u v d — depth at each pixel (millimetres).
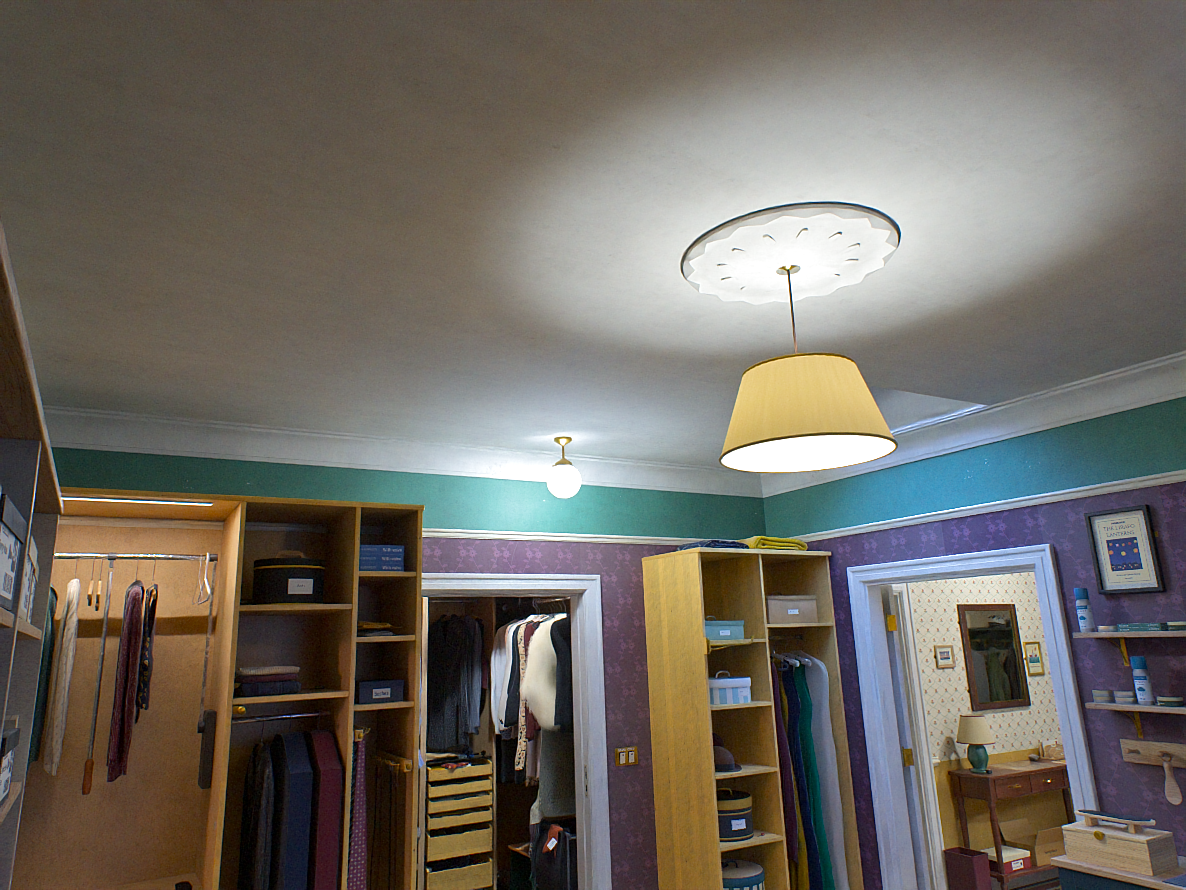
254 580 3585
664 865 4593
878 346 3182
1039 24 1526
